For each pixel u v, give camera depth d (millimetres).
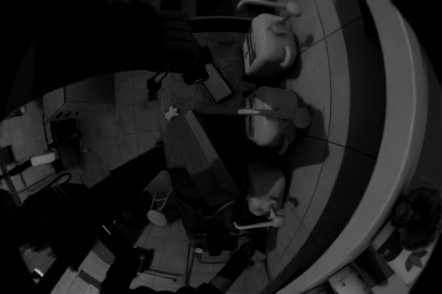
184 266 868
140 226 1229
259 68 324
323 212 247
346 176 185
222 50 396
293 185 419
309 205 313
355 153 161
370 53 67
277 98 272
